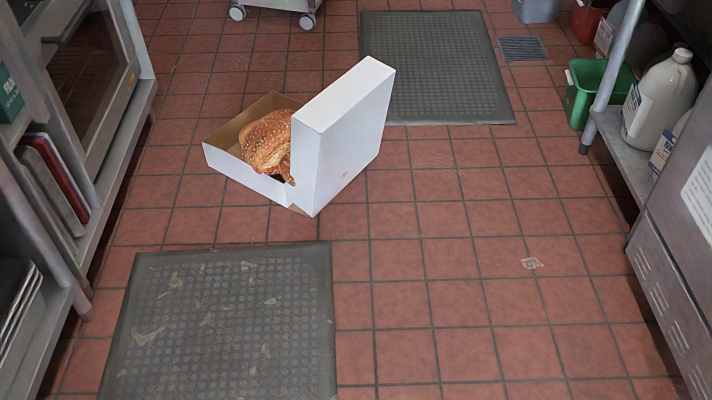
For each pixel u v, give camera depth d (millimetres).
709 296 1174
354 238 1721
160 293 1573
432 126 2101
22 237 1334
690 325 1257
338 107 1544
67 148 1421
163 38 2558
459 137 2055
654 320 1514
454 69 2350
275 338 1472
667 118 1602
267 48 2492
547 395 1369
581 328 1498
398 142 2037
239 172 1860
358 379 1401
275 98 2101
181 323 1506
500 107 2165
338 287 1595
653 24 2068
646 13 2222
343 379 1401
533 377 1402
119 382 1390
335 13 2711
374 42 2505
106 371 1410
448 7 2747
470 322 1513
